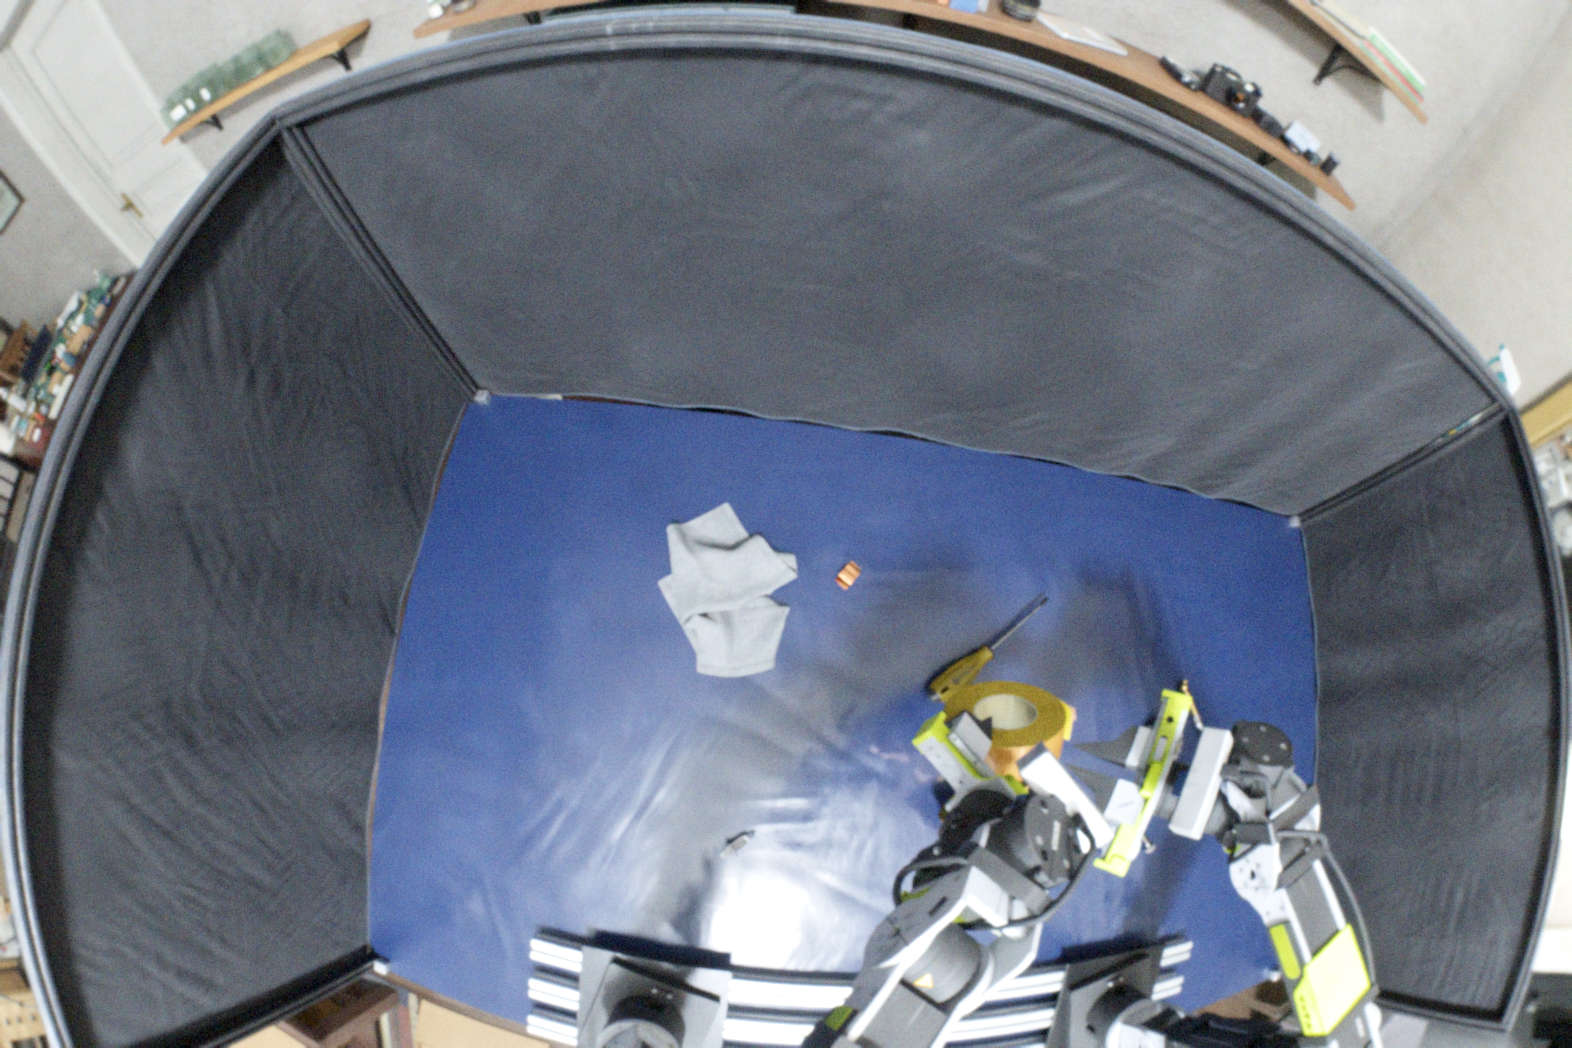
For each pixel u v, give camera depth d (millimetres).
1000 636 692
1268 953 501
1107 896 571
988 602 707
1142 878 576
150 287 200
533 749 626
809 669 674
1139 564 731
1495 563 293
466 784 604
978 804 360
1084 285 439
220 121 677
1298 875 239
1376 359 361
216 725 328
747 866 592
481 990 505
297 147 298
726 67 299
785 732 648
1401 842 357
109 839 164
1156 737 421
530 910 555
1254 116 556
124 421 216
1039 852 259
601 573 704
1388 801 417
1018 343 544
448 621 673
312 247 390
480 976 513
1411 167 450
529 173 397
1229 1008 992
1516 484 251
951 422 727
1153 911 557
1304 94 498
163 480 269
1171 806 368
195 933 224
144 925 166
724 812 613
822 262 488
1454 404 336
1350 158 556
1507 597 262
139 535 245
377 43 662
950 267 469
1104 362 542
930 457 773
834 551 724
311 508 473
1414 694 426
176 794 259
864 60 282
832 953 554
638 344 647
